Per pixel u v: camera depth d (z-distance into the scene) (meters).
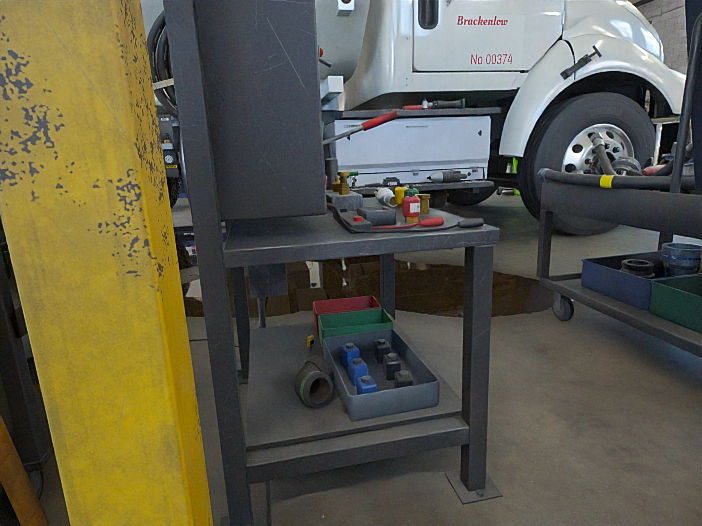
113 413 0.373
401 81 2.939
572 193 1.574
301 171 0.743
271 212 0.748
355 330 1.194
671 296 1.374
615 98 3.148
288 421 0.908
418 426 0.894
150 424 0.382
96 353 0.359
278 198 0.745
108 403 0.370
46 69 0.309
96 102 0.319
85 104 0.318
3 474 0.562
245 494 0.813
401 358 1.147
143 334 0.363
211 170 0.675
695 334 1.295
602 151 1.729
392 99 3.584
